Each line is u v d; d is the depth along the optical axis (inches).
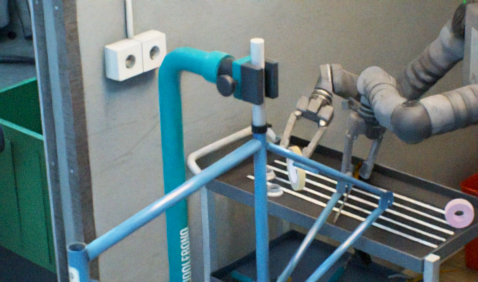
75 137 125.74
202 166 141.22
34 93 156.41
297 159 110.85
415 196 130.89
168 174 116.96
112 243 97.40
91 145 127.75
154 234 138.26
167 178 117.22
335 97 156.35
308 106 134.34
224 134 142.58
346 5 153.12
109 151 129.85
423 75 142.60
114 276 135.28
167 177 117.18
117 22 125.99
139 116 131.76
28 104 156.16
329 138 157.66
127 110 130.23
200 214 143.12
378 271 140.84
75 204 129.34
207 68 108.02
